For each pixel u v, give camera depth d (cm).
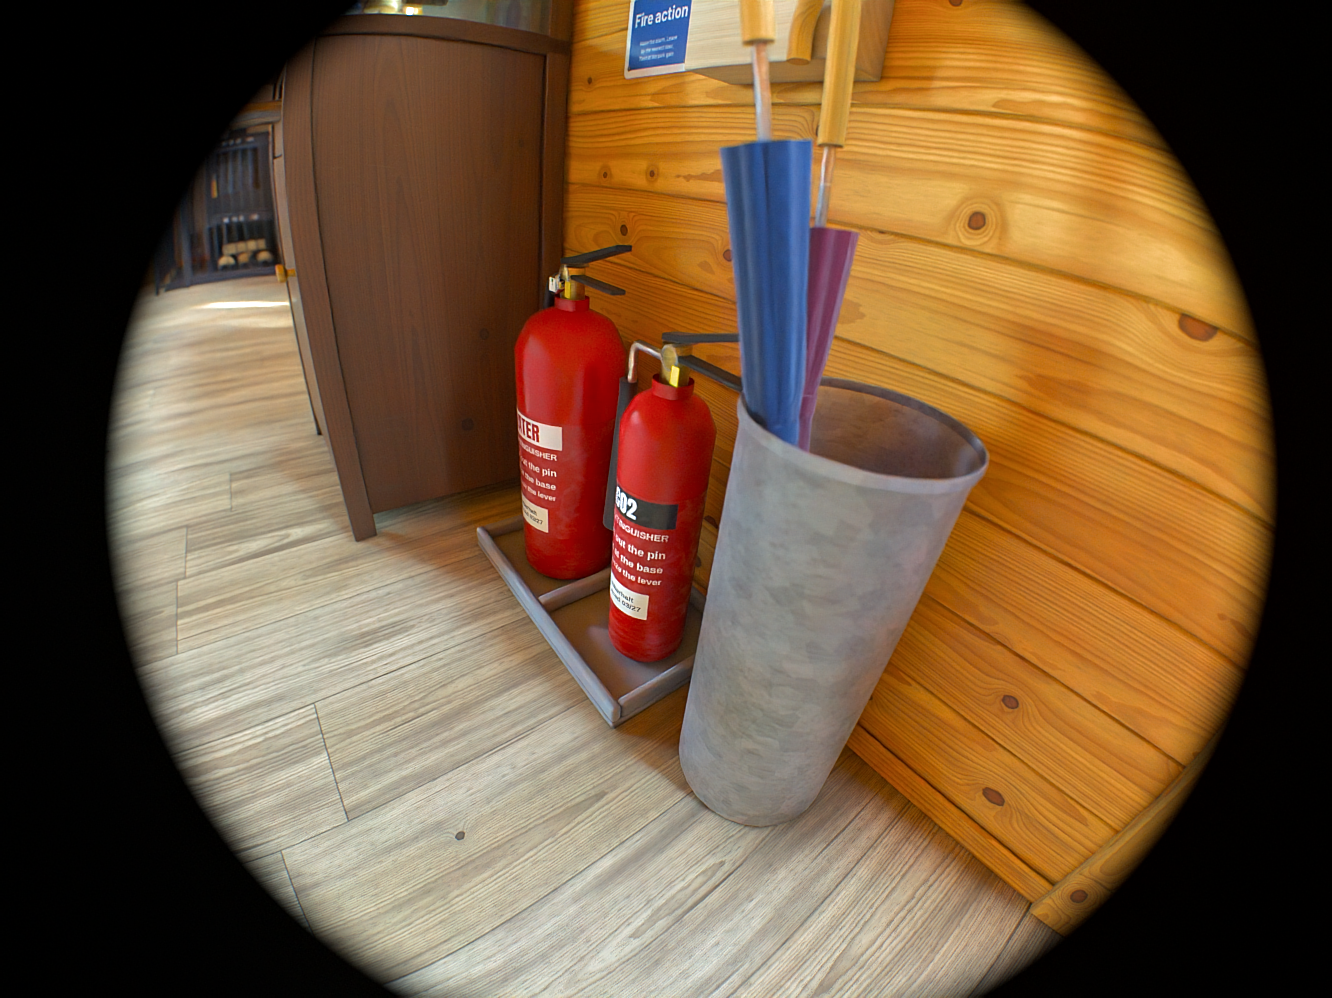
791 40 38.2
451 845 50.0
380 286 74.1
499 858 49.7
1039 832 48.3
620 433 58.2
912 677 57.4
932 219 43.1
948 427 43.6
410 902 44.2
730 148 30.1
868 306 50.2
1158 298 31.9
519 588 80.0
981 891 51.0
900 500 32.9
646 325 78.5
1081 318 36.4
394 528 93.8
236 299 222.7
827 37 37.8
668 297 72.9
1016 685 47.6
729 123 56.6
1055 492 41.1
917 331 47.0
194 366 148.4
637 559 63.2
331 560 84.0
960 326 43.9
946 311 44.5
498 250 83.4
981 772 52.6
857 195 47.7
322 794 51.5
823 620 38.7
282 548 84.4
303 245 63.7
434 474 94.7
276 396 135.6
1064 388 38.7
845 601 37.6
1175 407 32.8
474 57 66.5
